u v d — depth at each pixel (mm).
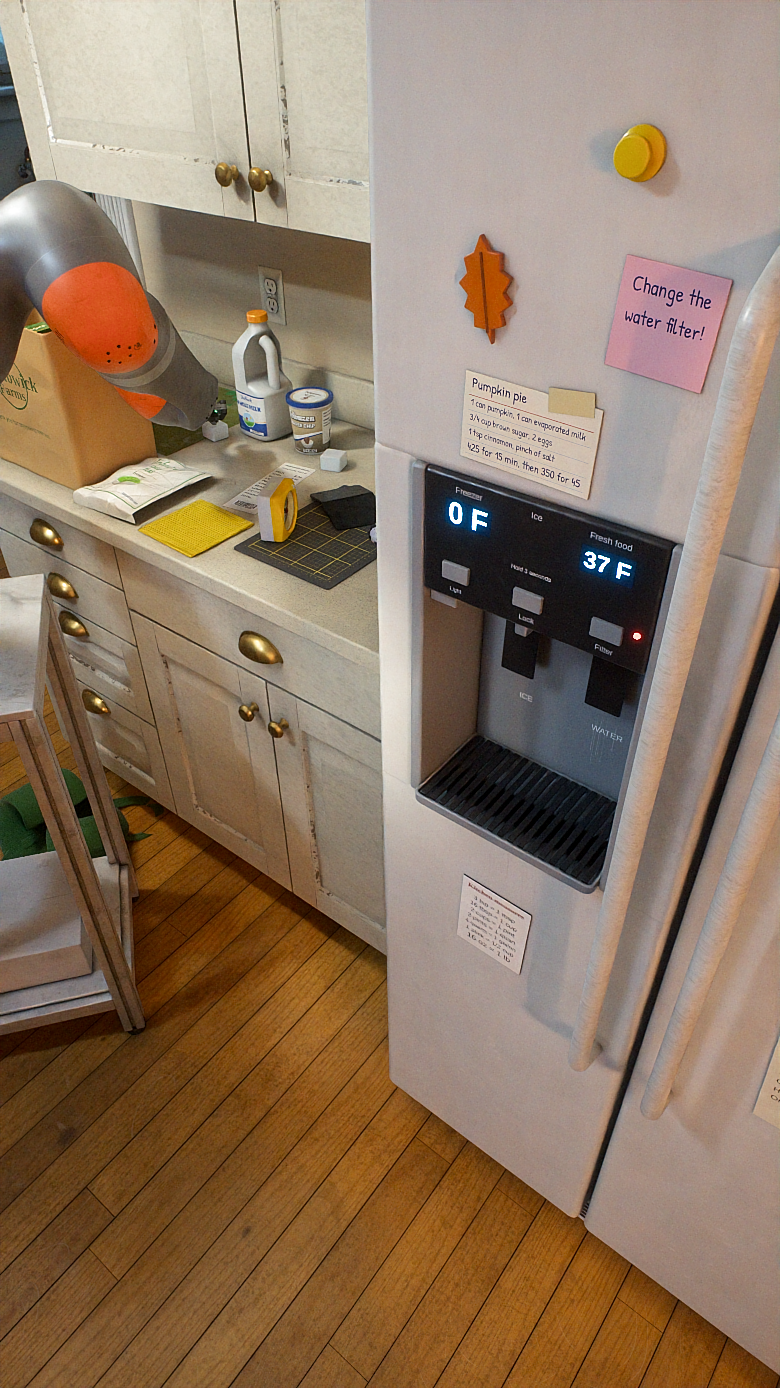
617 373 655
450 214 673
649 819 790
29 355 1569
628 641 766
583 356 665
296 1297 1459
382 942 1798
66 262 1036
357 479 1737
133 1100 1715
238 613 1508
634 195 584
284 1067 1763
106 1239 1528
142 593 1679
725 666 726
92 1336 1420
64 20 1475
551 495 746
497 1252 1507
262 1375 1379
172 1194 1583
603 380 664
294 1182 1597
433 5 602
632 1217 1307
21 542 1892
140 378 1297
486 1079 1374
